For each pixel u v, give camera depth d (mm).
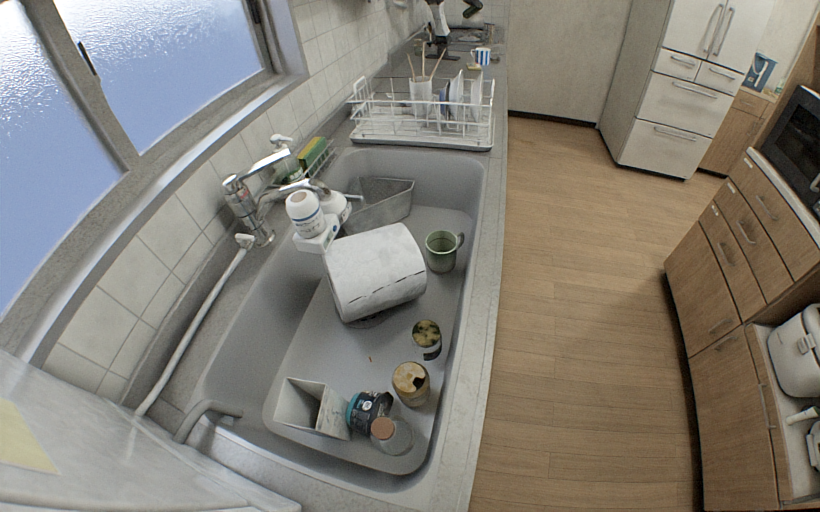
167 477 197
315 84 822
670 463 873
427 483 342
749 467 551
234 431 398
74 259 323
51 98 242
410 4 1475
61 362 264
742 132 1677
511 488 933
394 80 1291
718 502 609
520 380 1212
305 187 477
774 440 499
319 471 357
